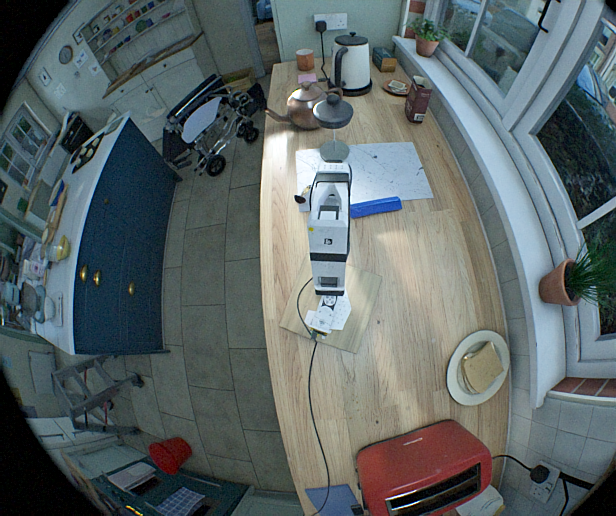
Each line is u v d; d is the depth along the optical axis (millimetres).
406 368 450
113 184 891
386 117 707
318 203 339
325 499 306
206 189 1692
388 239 556
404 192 598
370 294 501
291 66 855
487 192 518
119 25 721
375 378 445
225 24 1444
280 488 892
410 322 487
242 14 1388
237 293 1406
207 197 1664
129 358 1183
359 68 646
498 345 441
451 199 594
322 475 349
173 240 1540
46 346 863
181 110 1077
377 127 688
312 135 677
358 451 377
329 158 628
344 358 463
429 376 440
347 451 378
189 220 1597
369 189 601
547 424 225
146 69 1280
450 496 193
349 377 447
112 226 893
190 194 1684
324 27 691
